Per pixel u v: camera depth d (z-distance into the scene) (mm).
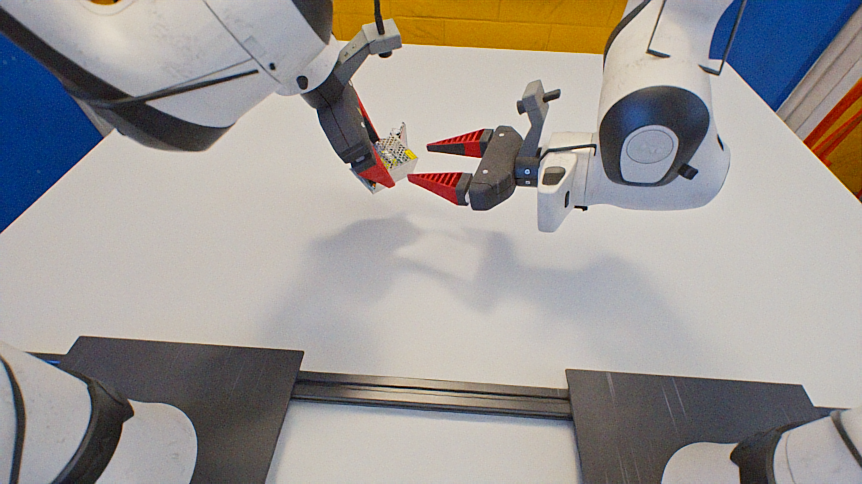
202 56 242
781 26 1723
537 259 627
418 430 453
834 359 525
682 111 312
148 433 351
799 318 566
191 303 557
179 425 399
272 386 447
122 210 675
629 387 456
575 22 1373
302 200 703
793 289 600
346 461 430
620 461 405
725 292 593
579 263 623
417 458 434
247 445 406
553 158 422
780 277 615
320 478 419
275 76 276
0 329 523
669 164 346
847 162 1756
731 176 781
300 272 598
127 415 329
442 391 459
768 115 940
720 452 355
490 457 436
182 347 475
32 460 248
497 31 1412
